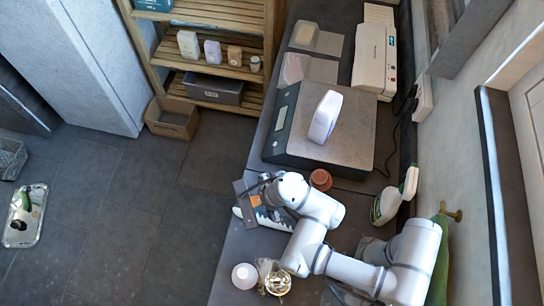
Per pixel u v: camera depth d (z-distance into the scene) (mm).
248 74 1768
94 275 1748
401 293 505
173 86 2187
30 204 1945
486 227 553
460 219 648
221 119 2248
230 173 2057
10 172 1939
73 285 1717
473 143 661
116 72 1713
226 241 971
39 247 1815
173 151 2131
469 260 581
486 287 511
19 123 1993
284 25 1820
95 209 1937
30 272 1743
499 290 464
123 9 1470
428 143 916
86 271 1757
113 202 1961
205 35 1919
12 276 1729
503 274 474
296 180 628
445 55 757
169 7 1482
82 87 1666
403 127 1119
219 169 2070
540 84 555
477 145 643
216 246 1840
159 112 2242
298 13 1456
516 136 596
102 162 2093
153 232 1875
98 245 1831
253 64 1707
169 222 1905
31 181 2023
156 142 2164
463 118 727
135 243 1842
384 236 974
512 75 615
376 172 1077
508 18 601
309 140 1009
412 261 529
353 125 1035
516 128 601
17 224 1834
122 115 1881
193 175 2050
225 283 912
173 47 1881
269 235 979
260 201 769
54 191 1991
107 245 1833
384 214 895
